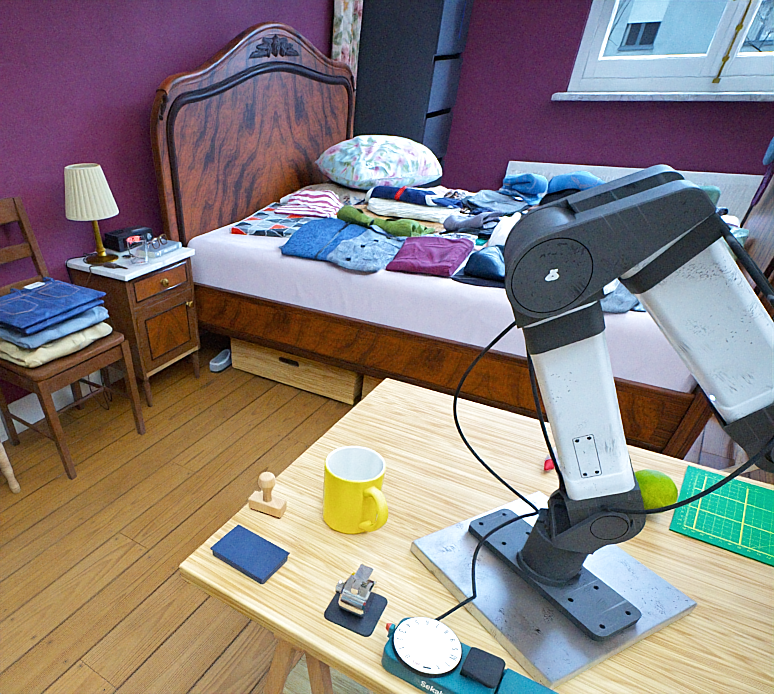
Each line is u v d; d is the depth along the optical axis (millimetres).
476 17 3114
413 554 669
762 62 2612
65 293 1873
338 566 658
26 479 2075
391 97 3204
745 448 428
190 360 2798
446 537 665
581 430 473
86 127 2075
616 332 1590
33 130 1920
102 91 2073
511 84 3188
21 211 1914
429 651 519
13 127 1863
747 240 2012
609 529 510
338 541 692
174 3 2177
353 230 2195
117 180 2274
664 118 2885
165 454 2172
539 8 2937
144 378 2343
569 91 3089
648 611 569
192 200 2381
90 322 1871
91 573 1682
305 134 2850
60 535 1822
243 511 744
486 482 774
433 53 2963
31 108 1887
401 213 2427
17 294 1900
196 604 1571
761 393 402
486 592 596
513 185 2614
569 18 2889
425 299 1884
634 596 585
